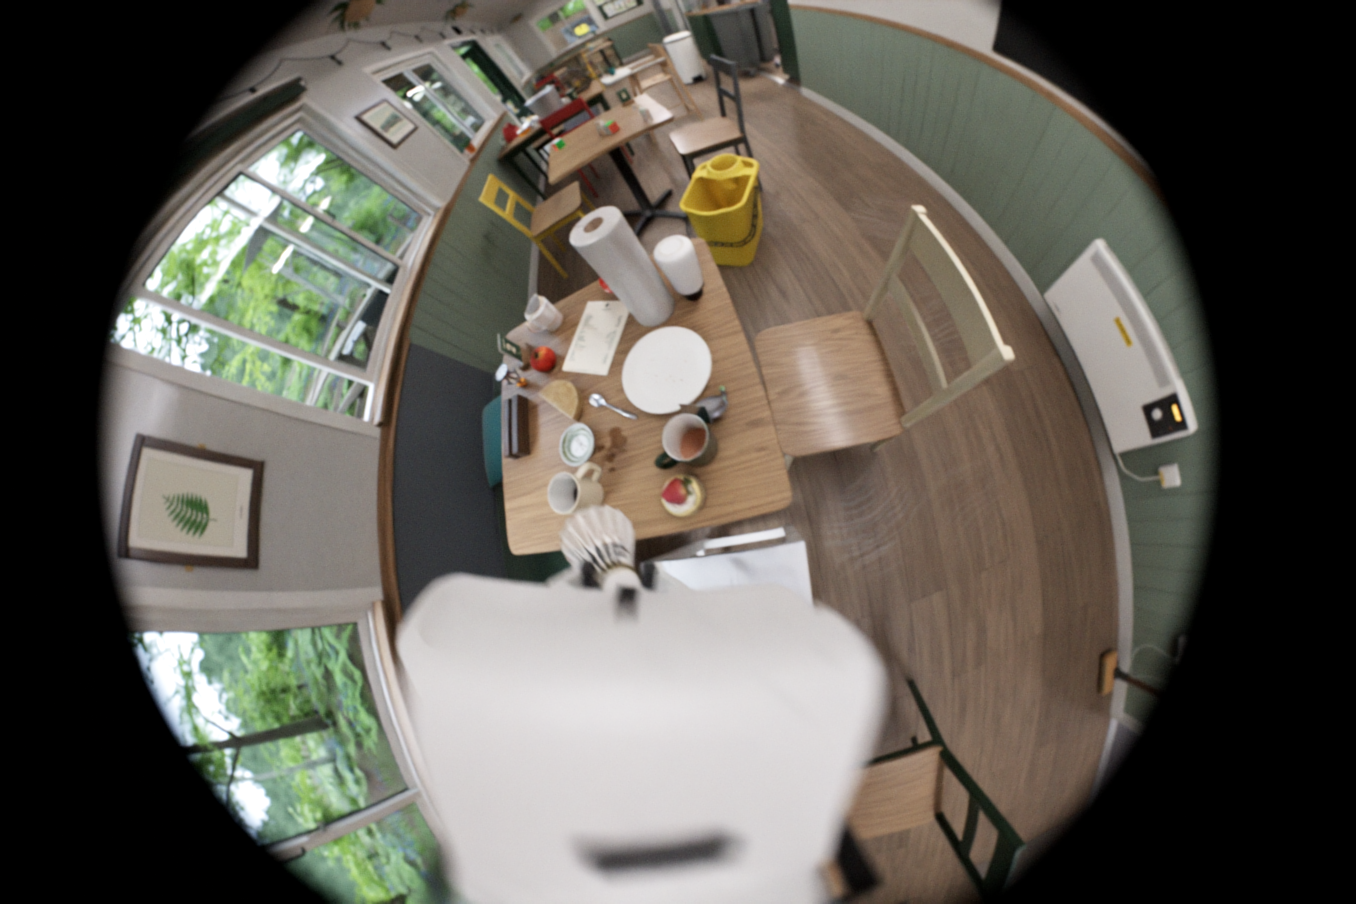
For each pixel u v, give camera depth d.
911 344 1.061
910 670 0.800
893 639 0.872
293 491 0.489
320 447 0.601
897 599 0.909
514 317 1.767
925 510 0.936
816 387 0.790
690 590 0.154
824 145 1.404
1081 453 0.586
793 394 0.813
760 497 0.521
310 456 0.563
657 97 2.422
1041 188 0.394
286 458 0.484
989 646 0.661
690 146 1.226
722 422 0.575
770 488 0.518
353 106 0.510
